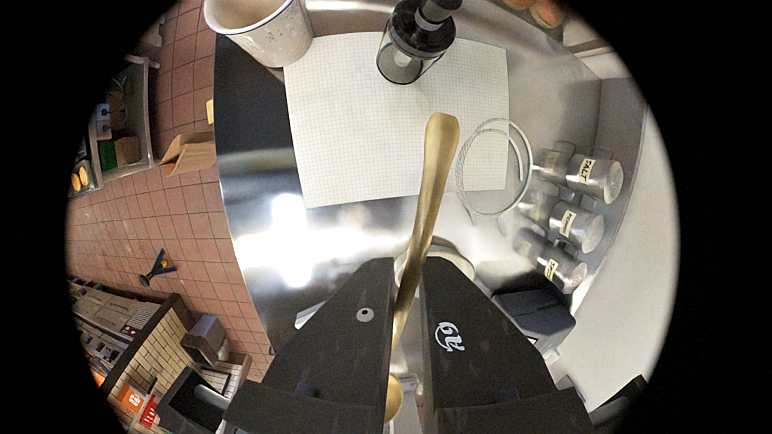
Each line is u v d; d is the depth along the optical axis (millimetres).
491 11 136
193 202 1020
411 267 90
